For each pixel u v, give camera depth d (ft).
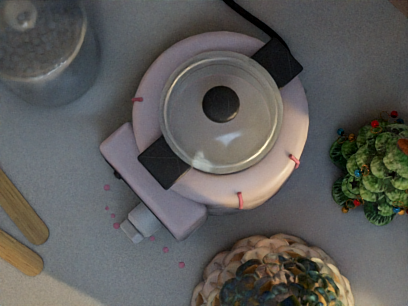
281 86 2.568
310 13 2.964
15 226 2.891
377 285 2.863
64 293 2.866
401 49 2.948
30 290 2.867
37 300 2.864
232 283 2.485
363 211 2.890
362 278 2.866
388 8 2.964
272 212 2.891
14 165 2.913
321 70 2.942
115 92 2.938
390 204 2.720
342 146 2.813
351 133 2.783
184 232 2.613
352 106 2.928
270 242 2.726
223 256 2.815
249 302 2.260
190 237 2.884
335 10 2.964
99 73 2.945
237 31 2.958
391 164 2.510
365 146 2.649
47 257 2.879
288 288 2.167
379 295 2.860
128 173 2.618
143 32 2.959
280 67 2.573
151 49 2.953
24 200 2.893
